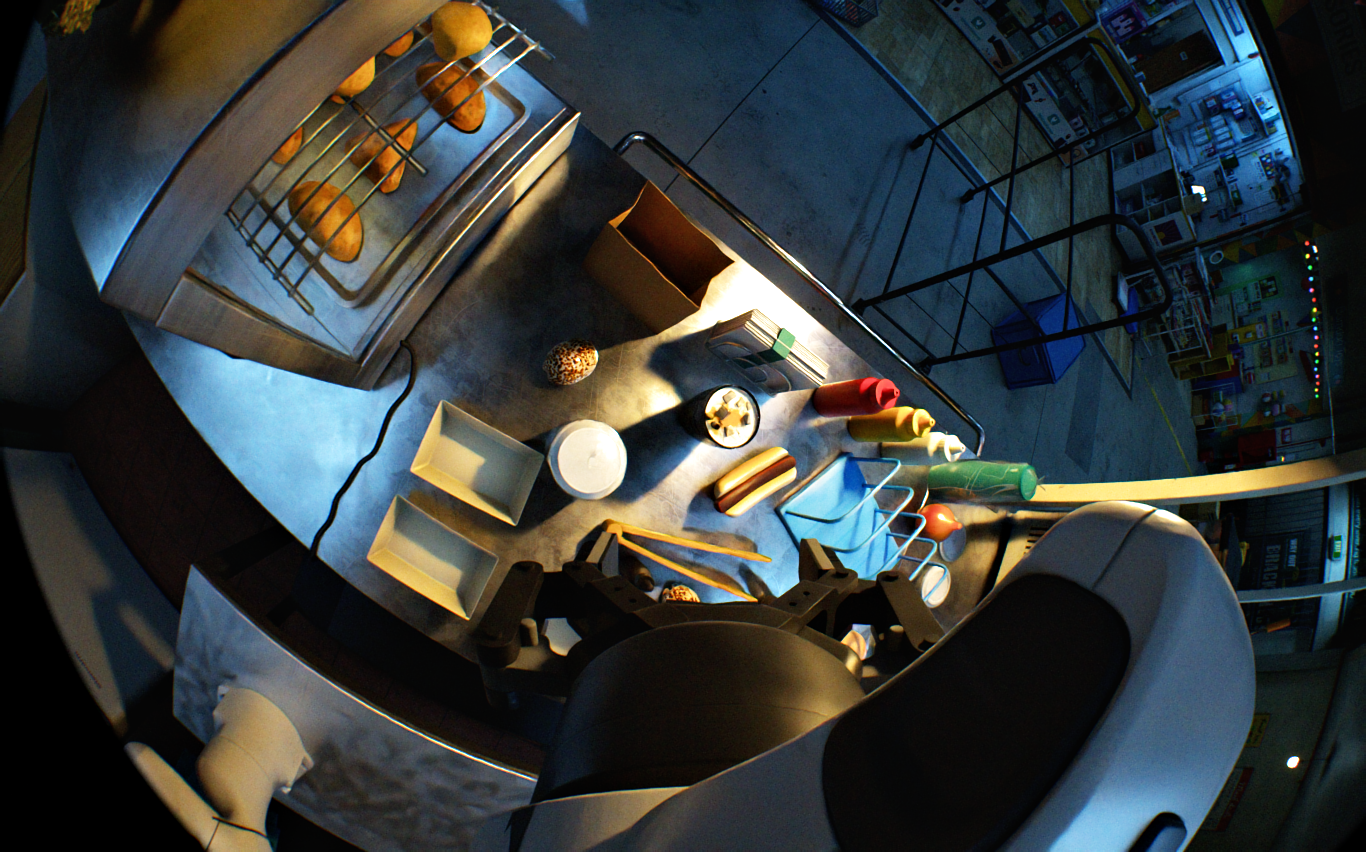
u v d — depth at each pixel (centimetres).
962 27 351.2
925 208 261.1
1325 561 298.7
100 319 35.0
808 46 245.0
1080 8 284.7
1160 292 407.1
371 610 77.3
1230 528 56.6
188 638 17.8
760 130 211.9
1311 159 224.9
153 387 60.1
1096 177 459.0
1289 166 290.2
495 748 94.9
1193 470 516.8
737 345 68.3
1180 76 424.4
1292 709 143.7
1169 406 467.2
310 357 27.0
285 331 21.9
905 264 240.5
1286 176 291.2
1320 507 458.3
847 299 214.5
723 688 6.5
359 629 73.3
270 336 19.9
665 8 201.0
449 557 47.5
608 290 67.7
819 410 80.8
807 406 81.3
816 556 18.4
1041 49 329.4
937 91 304.2
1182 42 441.6
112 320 40.7
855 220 229.0
